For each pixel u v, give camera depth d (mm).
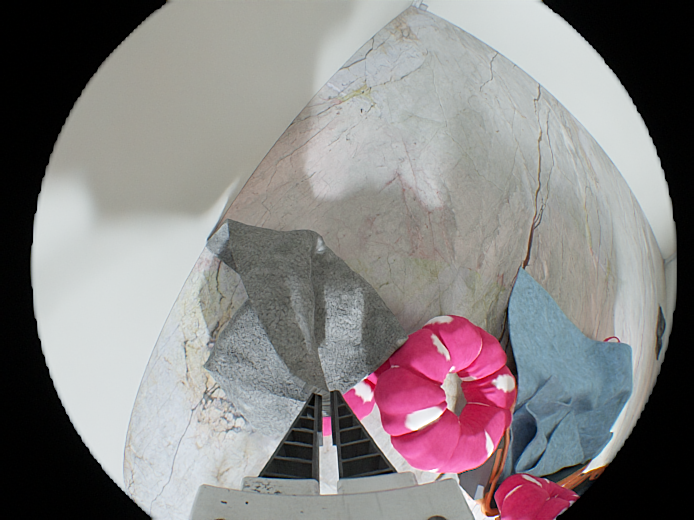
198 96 103
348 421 119
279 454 94
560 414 240
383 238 249
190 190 143
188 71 85
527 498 110
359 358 168
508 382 166
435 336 164
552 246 323
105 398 106
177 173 121
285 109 223
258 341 154
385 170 273
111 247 91
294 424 111
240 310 160
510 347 255
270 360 152
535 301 281
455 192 293
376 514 51
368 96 304
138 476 126
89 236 74
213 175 162
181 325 181
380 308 179
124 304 115
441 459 125
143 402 153
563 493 117
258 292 150
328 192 247
